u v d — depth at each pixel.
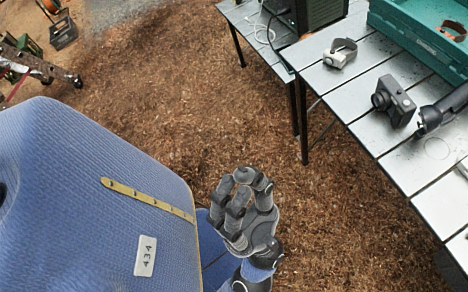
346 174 1.247
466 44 0.598
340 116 0.610
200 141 1.554
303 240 1.157
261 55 1.120
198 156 1.508
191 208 0.675
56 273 0.303
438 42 0.542
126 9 2.584
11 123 0.359
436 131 0.532
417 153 0.522
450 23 0.624
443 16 0.659
